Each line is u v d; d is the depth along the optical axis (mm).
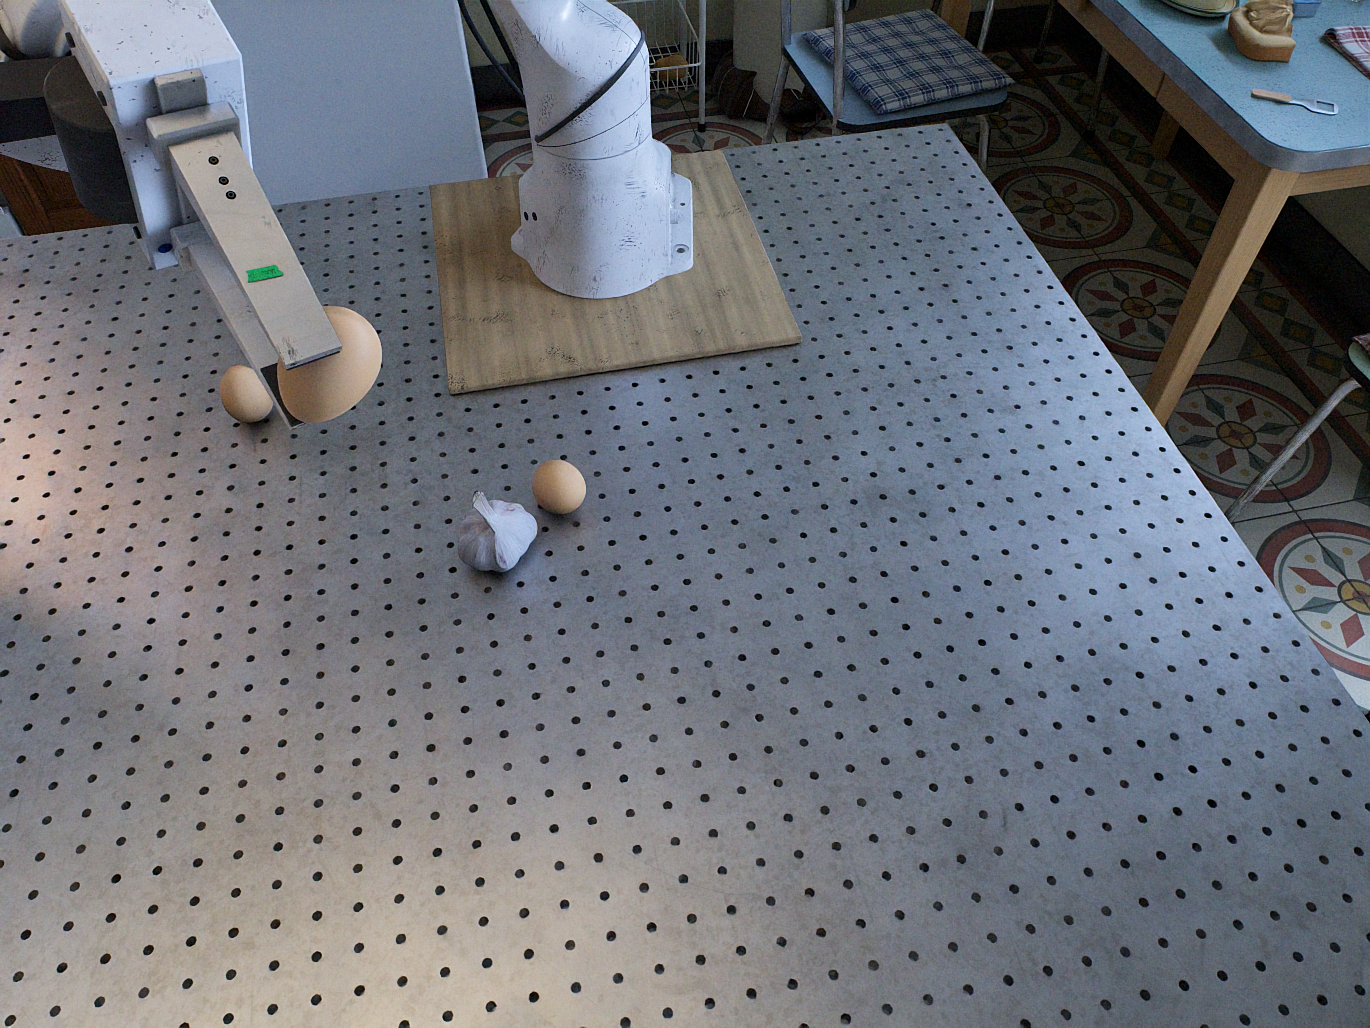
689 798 684
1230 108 1373
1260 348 2197
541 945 624
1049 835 666
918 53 2026
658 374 944
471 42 2731
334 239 1078
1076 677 741
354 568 806
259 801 684
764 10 2585
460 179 2304
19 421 911
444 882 649
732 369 948
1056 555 811
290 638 765
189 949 624
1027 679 740
